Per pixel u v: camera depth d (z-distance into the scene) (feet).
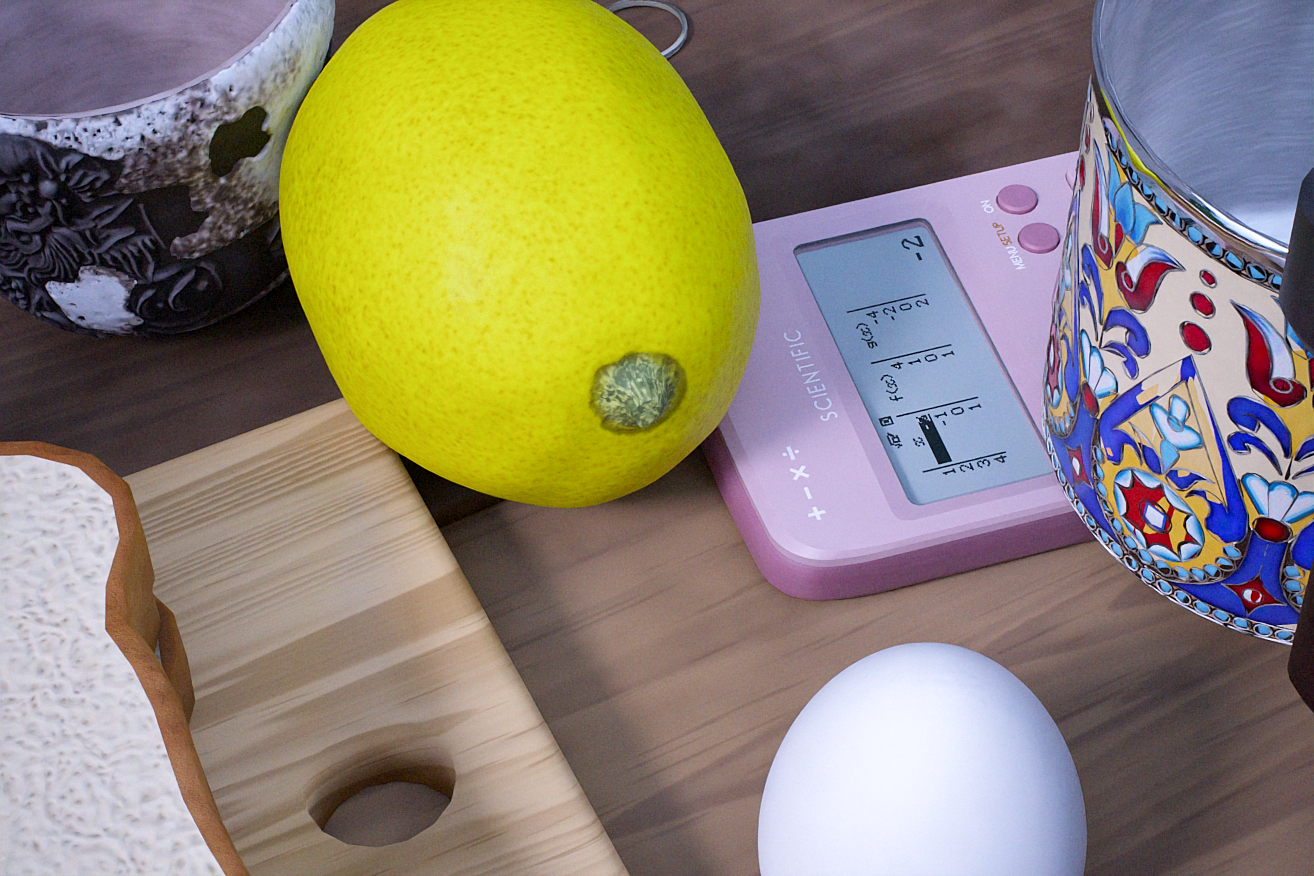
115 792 1.004
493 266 1.153
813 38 1.583
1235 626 1.203
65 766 1.013
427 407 1.191
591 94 1.189
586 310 1.154
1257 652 1.248
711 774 1.214
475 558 1.313
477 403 1.174
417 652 1.204
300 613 1.224
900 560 1.261
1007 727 1.006
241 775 1.161
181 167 1.264
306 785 1.163
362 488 1.276
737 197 1.233
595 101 1.187
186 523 1.266
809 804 1.022
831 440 1.300
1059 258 1.382
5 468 1.124
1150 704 1.230
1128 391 1.148
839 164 1.500
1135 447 1.166
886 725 1.002
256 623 1.221
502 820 1.138
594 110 1.183
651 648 1.268
